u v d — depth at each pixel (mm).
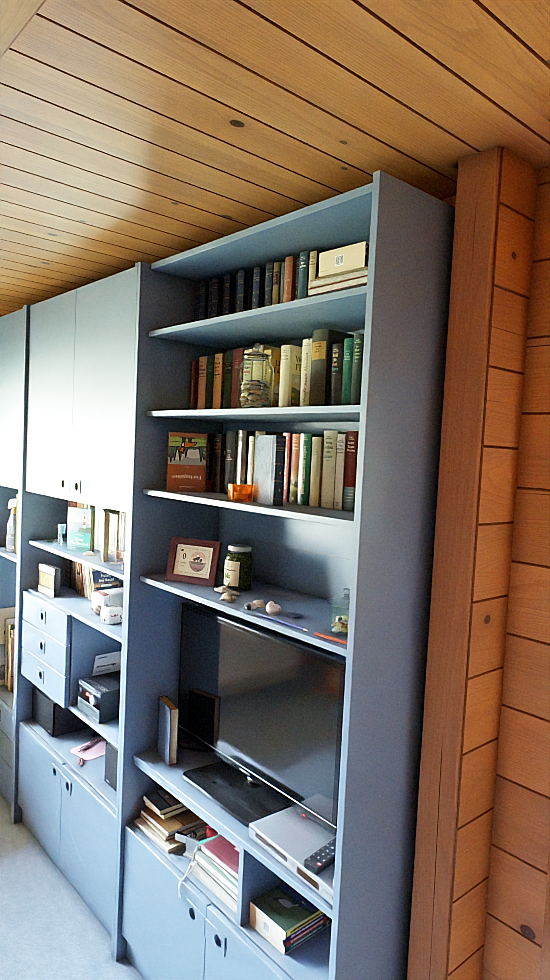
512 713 1525
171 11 997
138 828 2146
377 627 1415
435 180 1558
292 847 1634
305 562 1986
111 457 2232
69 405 2495
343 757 1390
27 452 2831
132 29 1045
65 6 998
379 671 1432
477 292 1407
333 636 1531
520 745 1510
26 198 1803
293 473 1818
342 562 1869
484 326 1394
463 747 1451
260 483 1766
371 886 1472
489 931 1571
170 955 1949
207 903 1812
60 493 2562
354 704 1384
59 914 2389
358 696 1391
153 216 1897
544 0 935
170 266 2024
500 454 1459
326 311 1589
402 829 1534
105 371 2264
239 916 1729
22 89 1241
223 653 2036
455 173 1514
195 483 2093
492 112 1241
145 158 1514
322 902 1496
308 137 1375
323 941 1689
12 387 2972
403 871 1550
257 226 1664
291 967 1599
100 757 2617
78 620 2544
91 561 2438
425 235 1421
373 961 1499
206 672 2107
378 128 1323
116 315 2202
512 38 1022
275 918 1679
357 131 1340
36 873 2608
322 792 1705
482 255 1398
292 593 1974
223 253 1862
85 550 2637
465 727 1450
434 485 1514
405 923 1572
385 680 1448
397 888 1539
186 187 1672
